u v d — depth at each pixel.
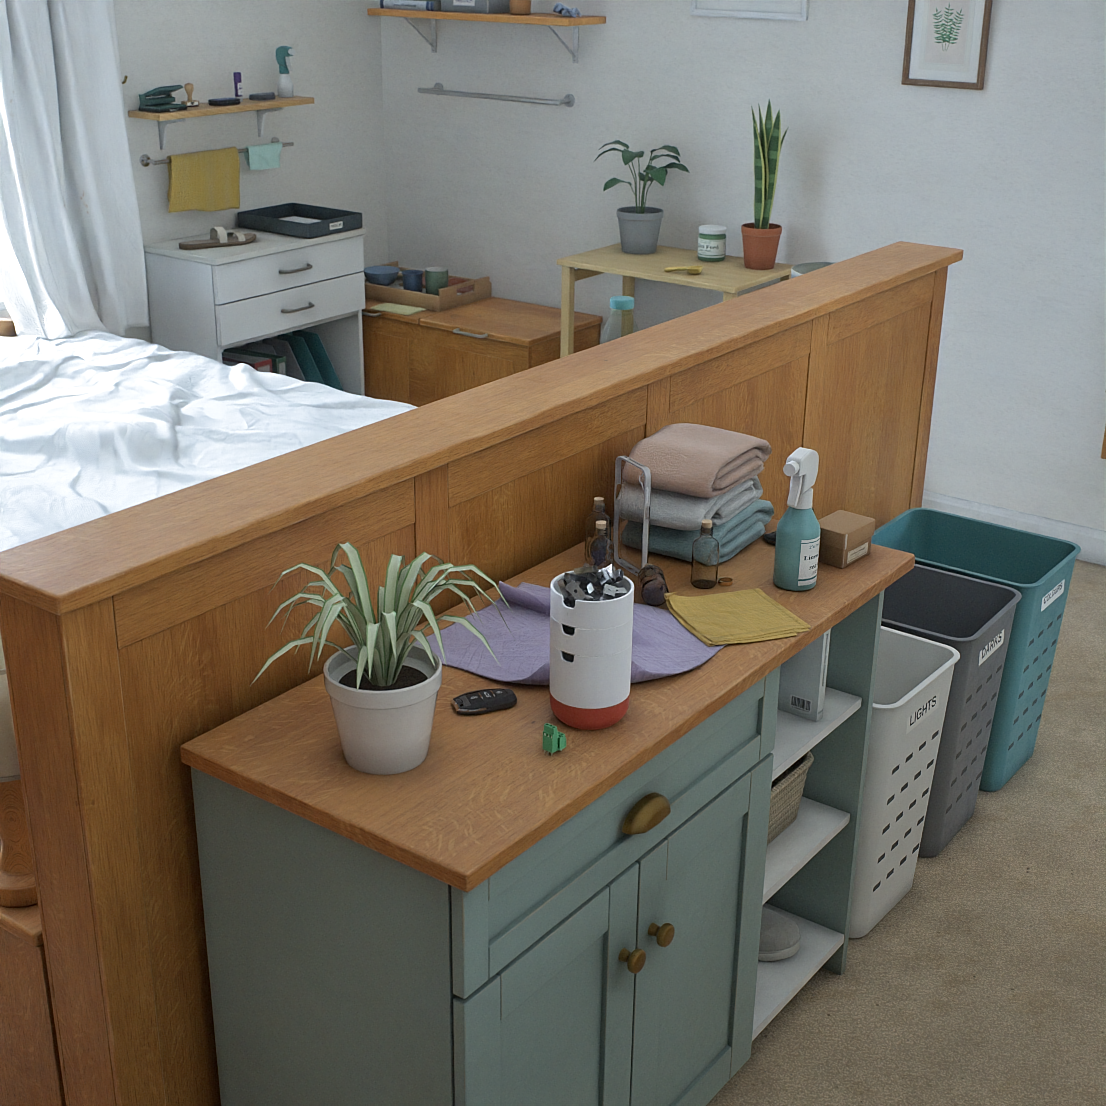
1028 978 2.714
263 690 1.961
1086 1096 2.441
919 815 2.864
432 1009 1.712
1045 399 4.452
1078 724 3.583
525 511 2.339
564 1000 1.878
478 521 2.248
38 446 3.415
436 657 1.789
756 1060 2.511
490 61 5.262
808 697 2.426
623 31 4.917
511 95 5.252
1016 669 3.163
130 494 3.196
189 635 1.833
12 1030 2.055
